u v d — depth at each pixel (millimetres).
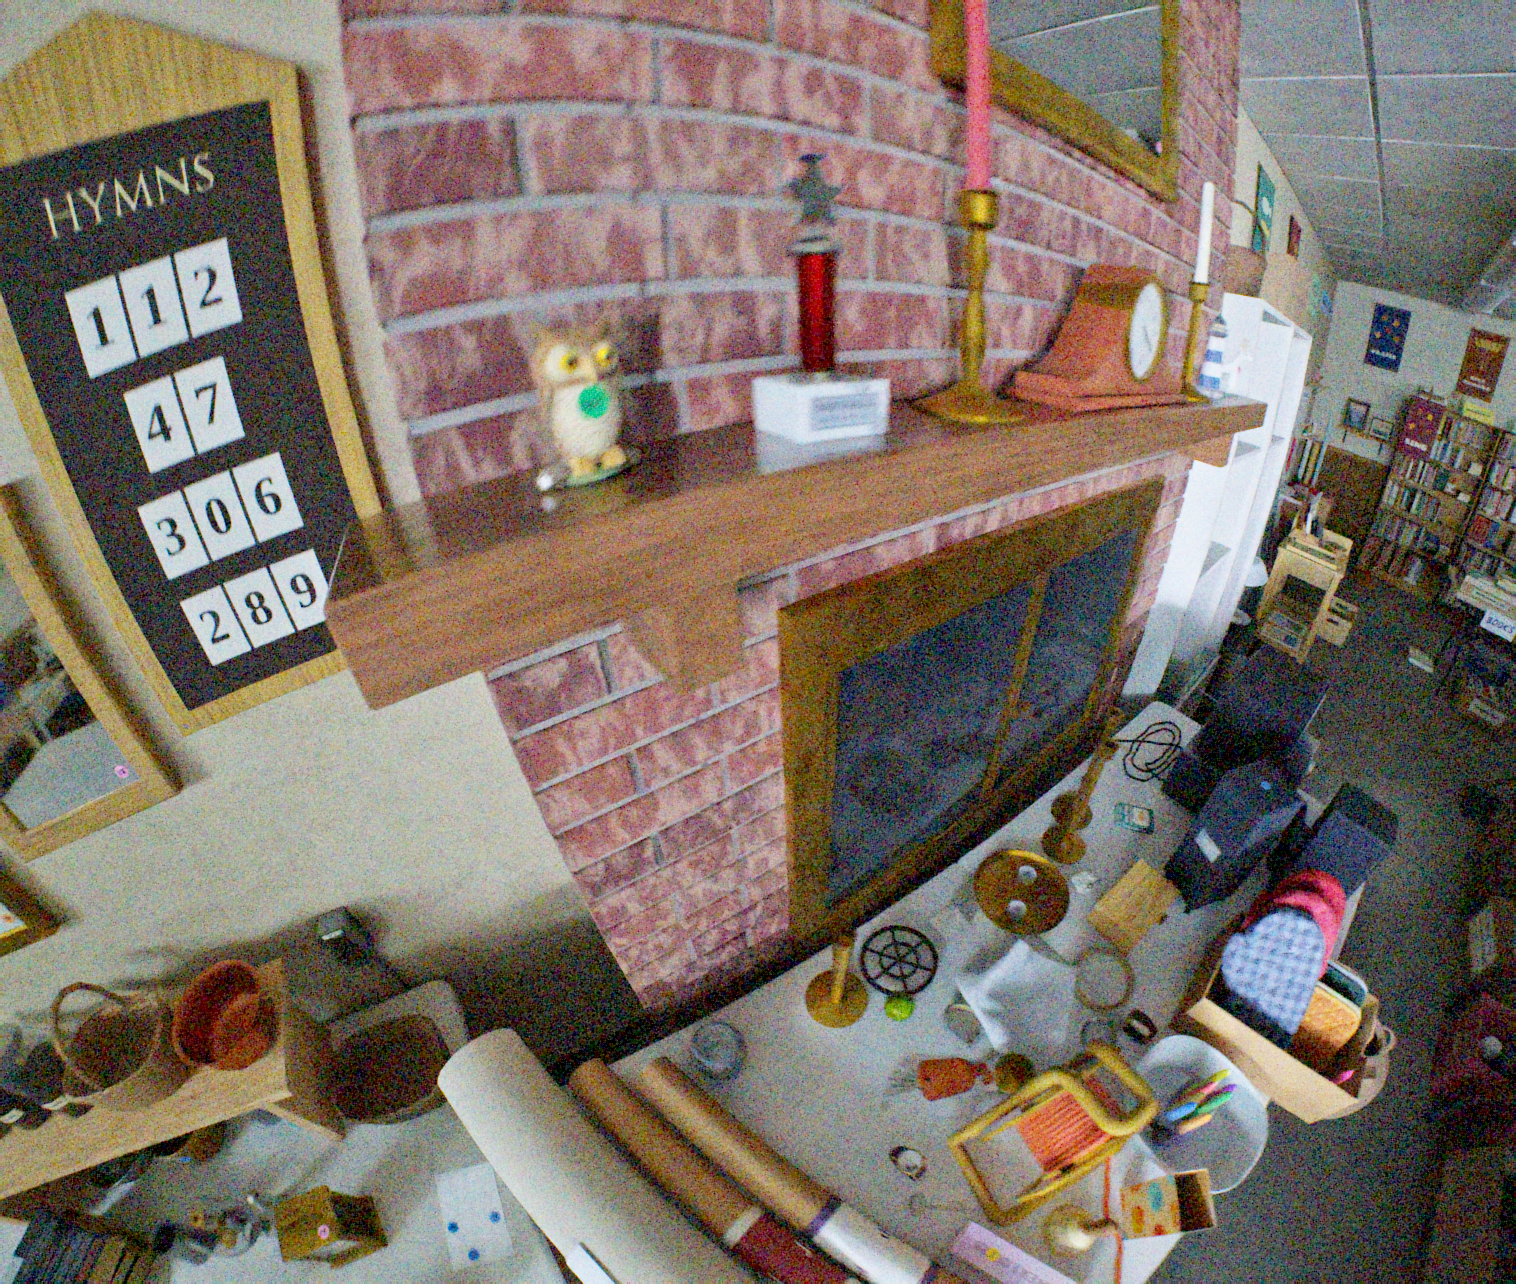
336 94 304
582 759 506
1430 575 3383
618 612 291
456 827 784
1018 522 751
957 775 1322
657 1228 481
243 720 526
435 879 798
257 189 302
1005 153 447
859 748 1278
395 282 256
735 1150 598
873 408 375
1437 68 514
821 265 327
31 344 225
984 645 1413
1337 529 4157
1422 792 1732
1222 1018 620
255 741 545
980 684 1501
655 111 286
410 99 201
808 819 738
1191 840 874
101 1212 336
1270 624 2743
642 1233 470
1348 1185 703
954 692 1429
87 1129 324
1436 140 770
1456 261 1580
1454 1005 929
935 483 389
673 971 788
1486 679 2133
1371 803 671
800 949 941
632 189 306
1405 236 1618
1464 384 2561
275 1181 488
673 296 361
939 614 704
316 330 406
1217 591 1668
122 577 367
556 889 967
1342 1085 486
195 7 181
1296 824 938
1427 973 1083
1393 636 2893
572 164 276
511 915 929
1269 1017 596
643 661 498
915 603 656
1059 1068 506
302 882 651
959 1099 685
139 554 373
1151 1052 635
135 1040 449
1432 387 2557
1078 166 515
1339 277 3080
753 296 394
